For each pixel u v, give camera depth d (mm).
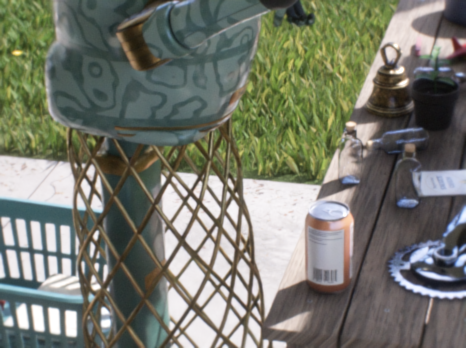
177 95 2010
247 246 2353
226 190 2174
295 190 3849
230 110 2094
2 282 3373
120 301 2323
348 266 1744
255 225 3665
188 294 2497
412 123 2250
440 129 2215
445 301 1739
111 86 2025
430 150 2152
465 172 2068
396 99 2273
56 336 2970
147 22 1839
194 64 1974
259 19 2036
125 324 2244
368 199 2005
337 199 2008
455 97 2188
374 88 2291
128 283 2296
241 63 2024
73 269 3301
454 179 2047
